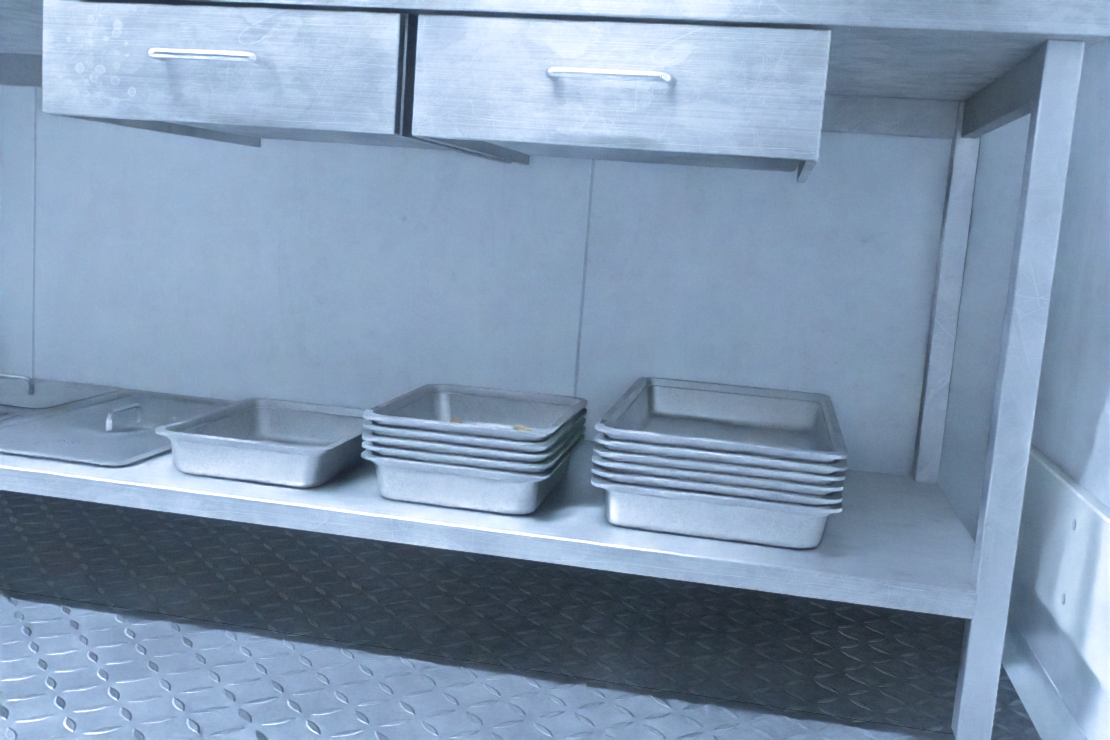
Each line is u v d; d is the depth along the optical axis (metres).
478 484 1.491
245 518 1.496
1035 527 1.621
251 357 2.214
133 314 2.254
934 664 1.665
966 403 1.955
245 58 1.349
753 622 1.787
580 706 1.434
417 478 1.507
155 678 1.425
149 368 2.262
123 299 2.255
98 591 1.712
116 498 1.531
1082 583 1.371
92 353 2.283
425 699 1.422
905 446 1.985
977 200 1.911
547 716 1.399
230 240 2.193
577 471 1.787
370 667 1.507
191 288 2.222
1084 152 1.634
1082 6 1.191
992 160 1.898
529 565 1.992
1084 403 1.508
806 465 1.393
